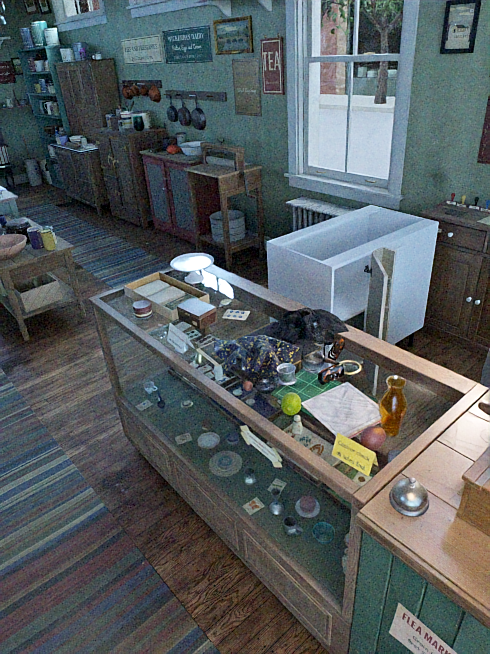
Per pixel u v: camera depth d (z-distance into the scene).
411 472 1.158
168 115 5.173
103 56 5.838
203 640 1.708
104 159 5.726
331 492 1.763
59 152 6.439
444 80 2.880
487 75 2.687
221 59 4.286
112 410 2.857
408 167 3.293
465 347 3.134
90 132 6.207
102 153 5.706
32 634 1.760
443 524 1.030
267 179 4.436
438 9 2.747
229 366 1.530
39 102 7.218
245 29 3.919
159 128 5.318
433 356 3.106
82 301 4.136
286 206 4.380
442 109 2.959
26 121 7.960
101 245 5.285
